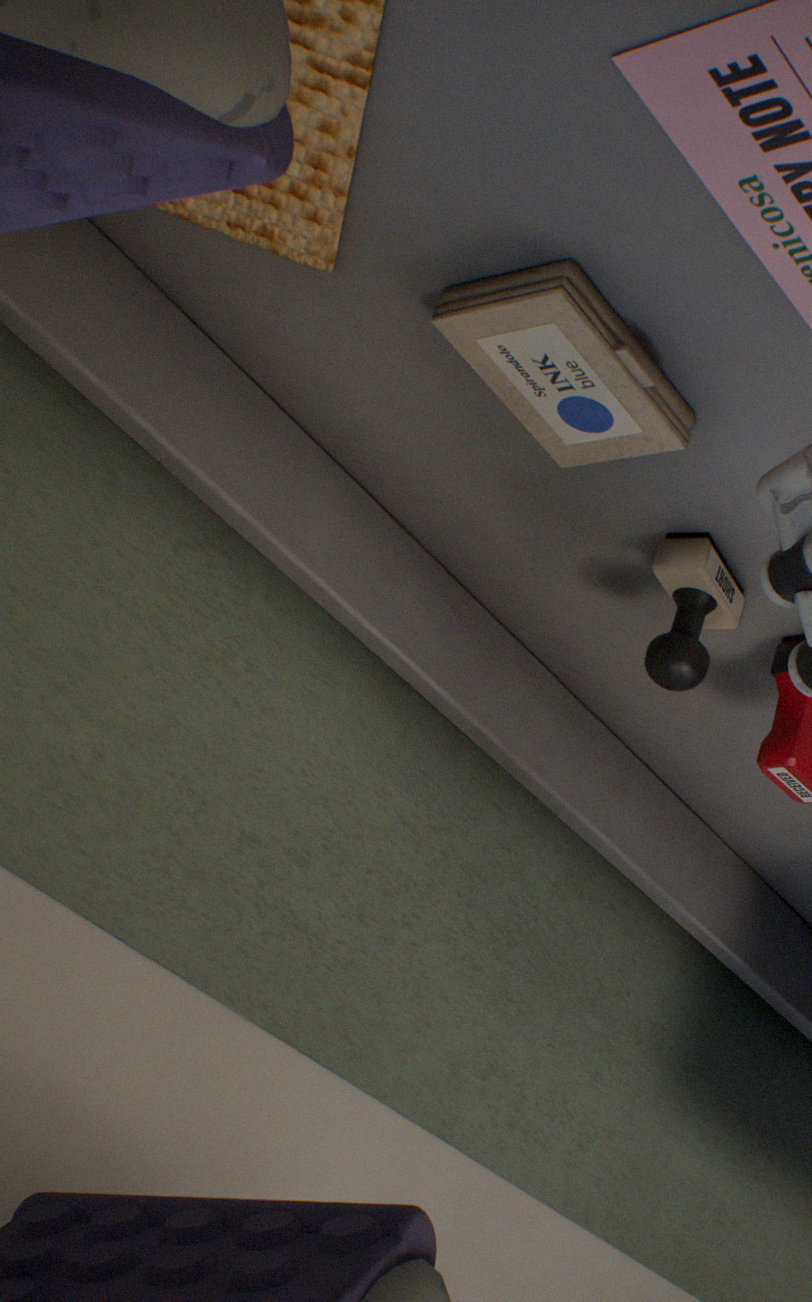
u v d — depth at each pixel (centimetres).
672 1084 120.1
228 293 83.3
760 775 110.8
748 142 67.1
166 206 78.6
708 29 63.2
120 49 7.1
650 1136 118.0
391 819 99.8
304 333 84.4
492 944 106.2
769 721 104.7
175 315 84.7
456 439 88.6
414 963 100.9
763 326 75.8
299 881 94.3
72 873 83.2
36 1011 81.6
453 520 95.0
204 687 89.6
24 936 81.2
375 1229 8.8
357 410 88.6
